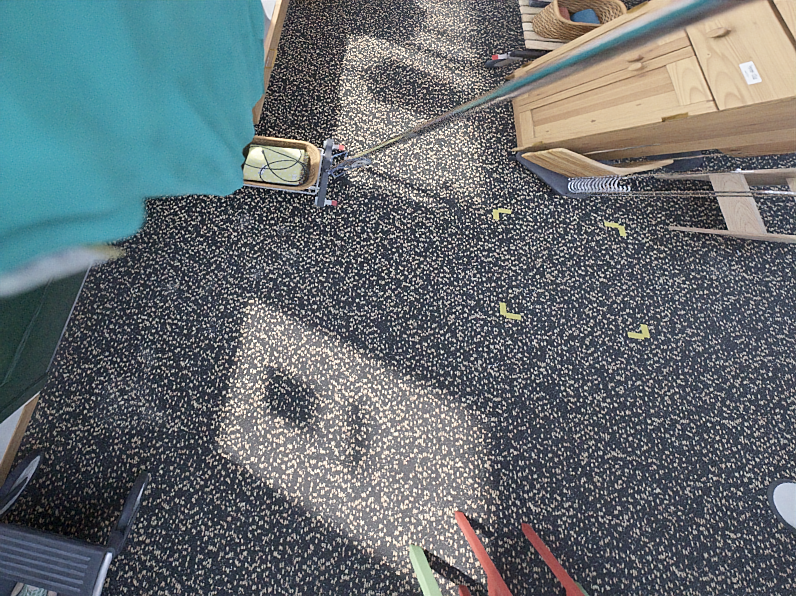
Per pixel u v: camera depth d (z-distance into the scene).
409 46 1.478
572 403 0.925
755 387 0.924
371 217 1.164
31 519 0.867
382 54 1.465
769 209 1.123
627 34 0.164
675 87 0.746
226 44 0.219
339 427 0.922
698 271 1.052
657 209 1.138
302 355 0.998
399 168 1.237
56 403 0.971
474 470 0.874
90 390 0.981
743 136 0.783
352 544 0.824
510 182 1.198
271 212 1.185
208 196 1.220
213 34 0.197
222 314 1.053
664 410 0.910
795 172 0.876
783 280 1.032
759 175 0.956
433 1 1.587
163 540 0.840
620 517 0.826
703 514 0.823
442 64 1.429
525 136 1.178
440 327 1.015
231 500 0.867
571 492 0.849
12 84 0.067
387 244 1.124
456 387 0.950
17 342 0.855
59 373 1.002
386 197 1.192
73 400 0.972
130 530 0.797
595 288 1.043
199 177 0.271
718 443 0.877
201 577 0.810
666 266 1.062
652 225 1.116
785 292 1.018
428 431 0.911
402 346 0.997
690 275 1.048
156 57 0.134
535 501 0.844
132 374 0.994
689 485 0.846
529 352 0.979
